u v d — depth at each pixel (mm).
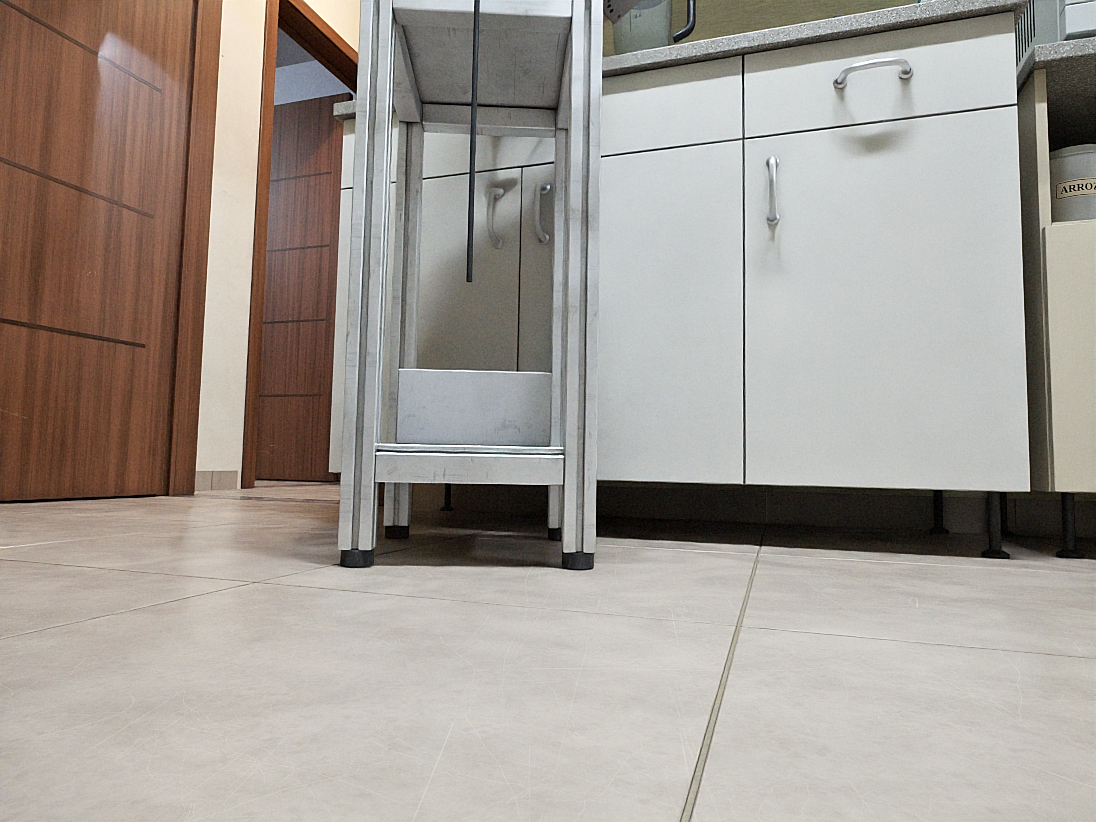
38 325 1815
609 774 297
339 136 3746
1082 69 1112
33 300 1805
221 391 2661
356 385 854
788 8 1678
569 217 885
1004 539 1332
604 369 1224
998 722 367
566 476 859
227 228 2695
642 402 1197
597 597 685
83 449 1925
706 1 1744
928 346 1063
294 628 538
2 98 1740
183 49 2247
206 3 2392
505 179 1314
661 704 384
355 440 850
